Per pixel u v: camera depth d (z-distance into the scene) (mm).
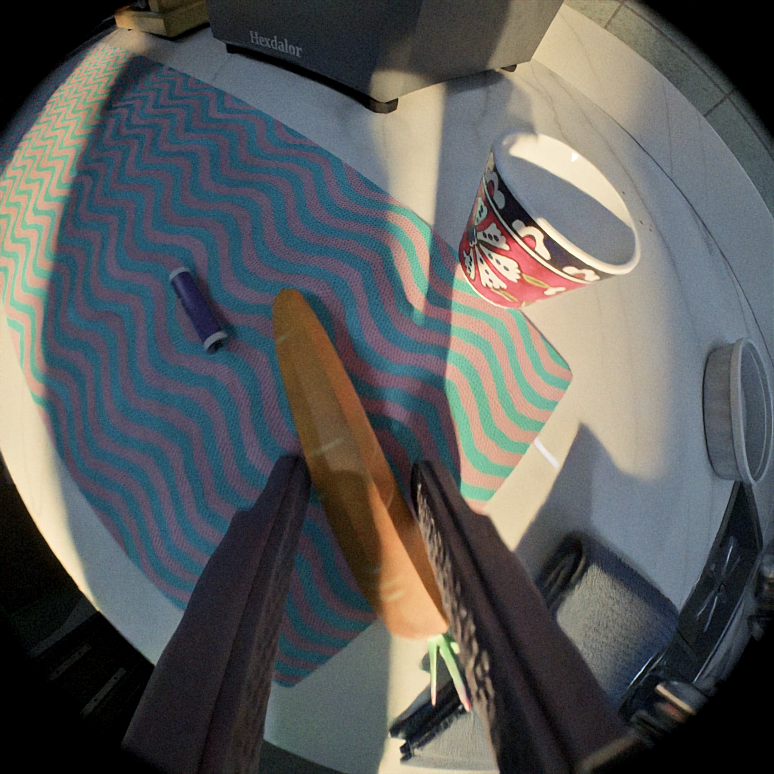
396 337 126
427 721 92
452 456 121
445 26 94
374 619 105
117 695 174
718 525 148
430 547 76
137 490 98
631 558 128
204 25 159
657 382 150
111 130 121
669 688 97
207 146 128
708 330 176
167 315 112
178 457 104
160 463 102
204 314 104
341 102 149
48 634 507
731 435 129
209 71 143
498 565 52
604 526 128
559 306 144
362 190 136
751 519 163
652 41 108
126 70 133
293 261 124
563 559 113
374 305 127
